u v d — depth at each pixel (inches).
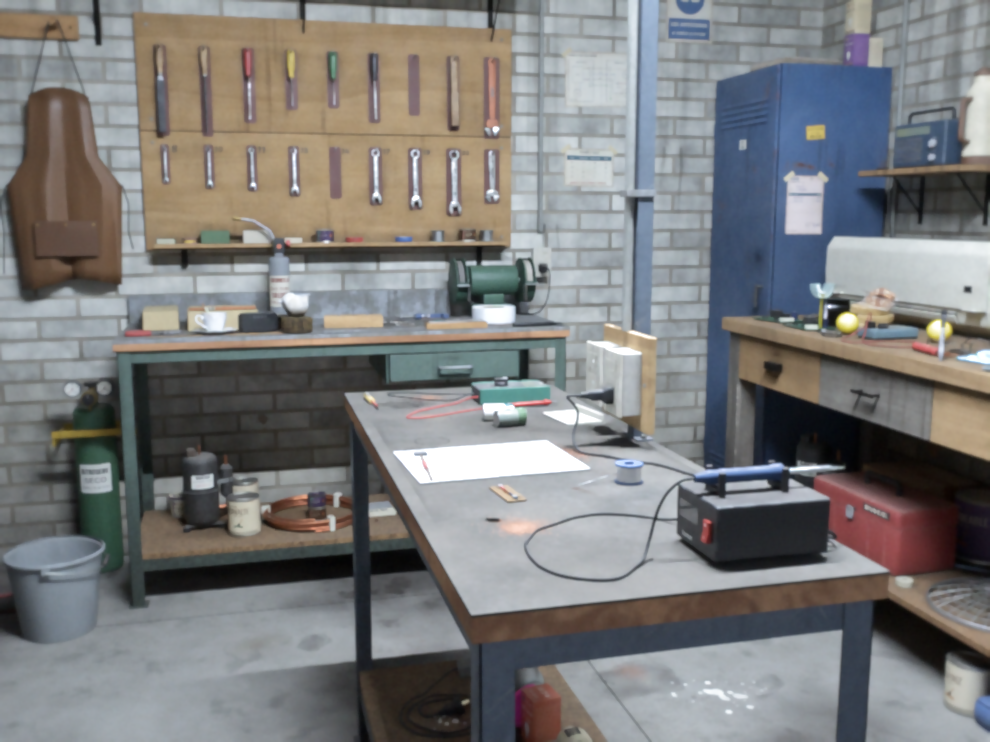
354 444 89.13
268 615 122.57
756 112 142.66
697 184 157.45
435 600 127.26
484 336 130.62
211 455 133.62
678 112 154.78
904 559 111.58
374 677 91.31
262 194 140.29
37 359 136.84
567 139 150.96
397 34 141.56
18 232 131.90
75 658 110.78
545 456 65.05
